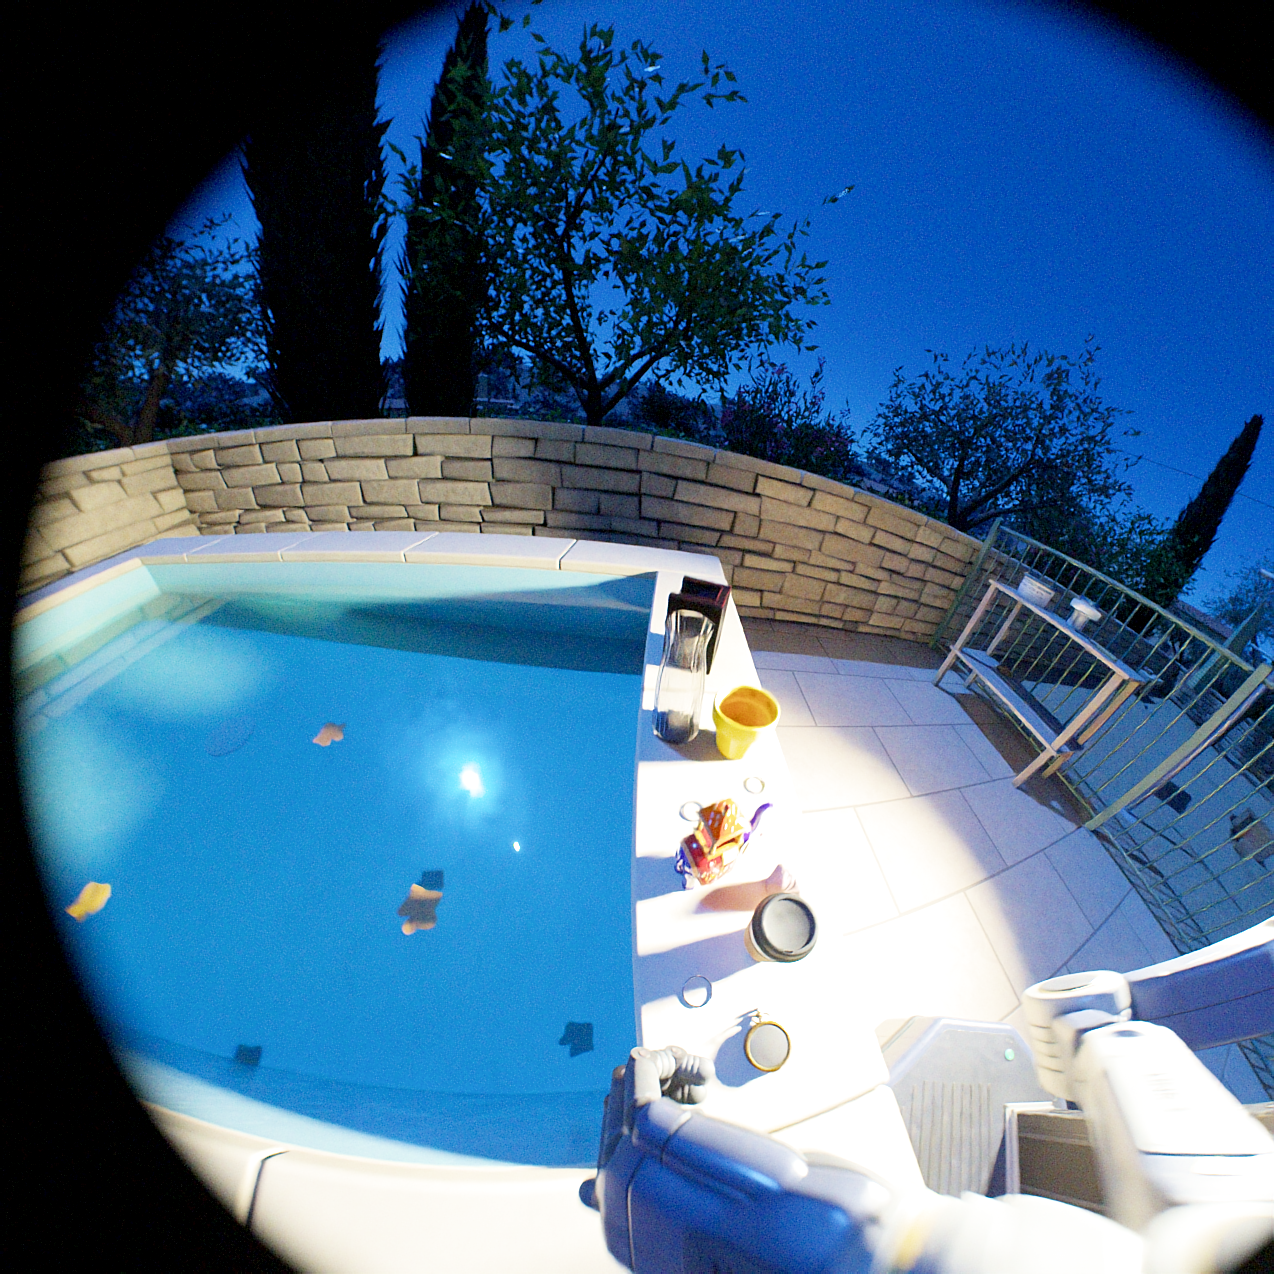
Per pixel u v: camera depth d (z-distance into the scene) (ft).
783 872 1.157
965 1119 0.948
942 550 6.781
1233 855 4.445
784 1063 0.688
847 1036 0.801
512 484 4.115
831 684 5.664
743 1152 0.183
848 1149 0.515
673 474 4.776
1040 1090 1.031
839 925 2.545
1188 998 0.351
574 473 4.322
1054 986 0.583
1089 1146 0.530
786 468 5.048
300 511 2.866
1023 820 4.101
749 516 5.514
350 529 3.453
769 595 6.647
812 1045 0.767
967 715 6.133
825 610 7.170
